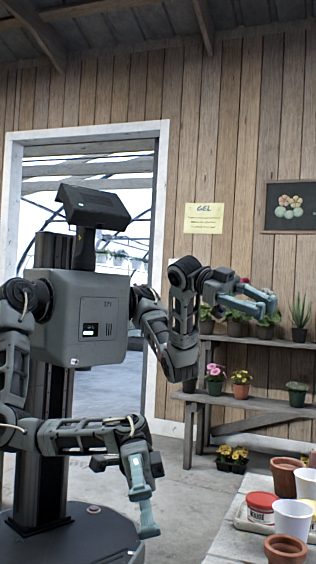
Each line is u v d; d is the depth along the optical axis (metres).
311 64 3.067
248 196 3.172
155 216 3.394
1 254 3.853
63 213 7.509
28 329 1.164
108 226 1.350
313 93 3.055
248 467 2.787
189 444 2.688
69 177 7.143
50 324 1.254
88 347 1.303
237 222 3.190
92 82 3.632
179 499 2.307
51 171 5.632
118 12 3.286
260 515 1.003
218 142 3.262
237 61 3.240
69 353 1.261
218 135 3.271
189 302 1.090
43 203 7.393
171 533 1.974
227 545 0.934
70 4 3.262
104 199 1.374
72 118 3.680
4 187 3.871
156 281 3.369
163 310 1.455
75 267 1.366
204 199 3.278
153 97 3.448
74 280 1.278
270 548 0.802
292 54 3.113
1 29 3.540
